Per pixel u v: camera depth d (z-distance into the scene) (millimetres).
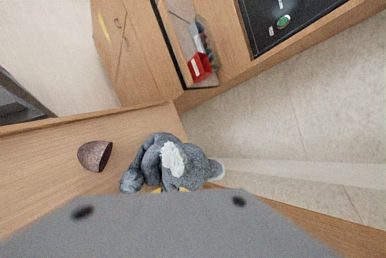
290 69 473
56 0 792
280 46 294
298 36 267
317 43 389
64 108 722
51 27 749
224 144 866
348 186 426
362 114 388
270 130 607
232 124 757
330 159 484
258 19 306
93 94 842
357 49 353
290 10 263
